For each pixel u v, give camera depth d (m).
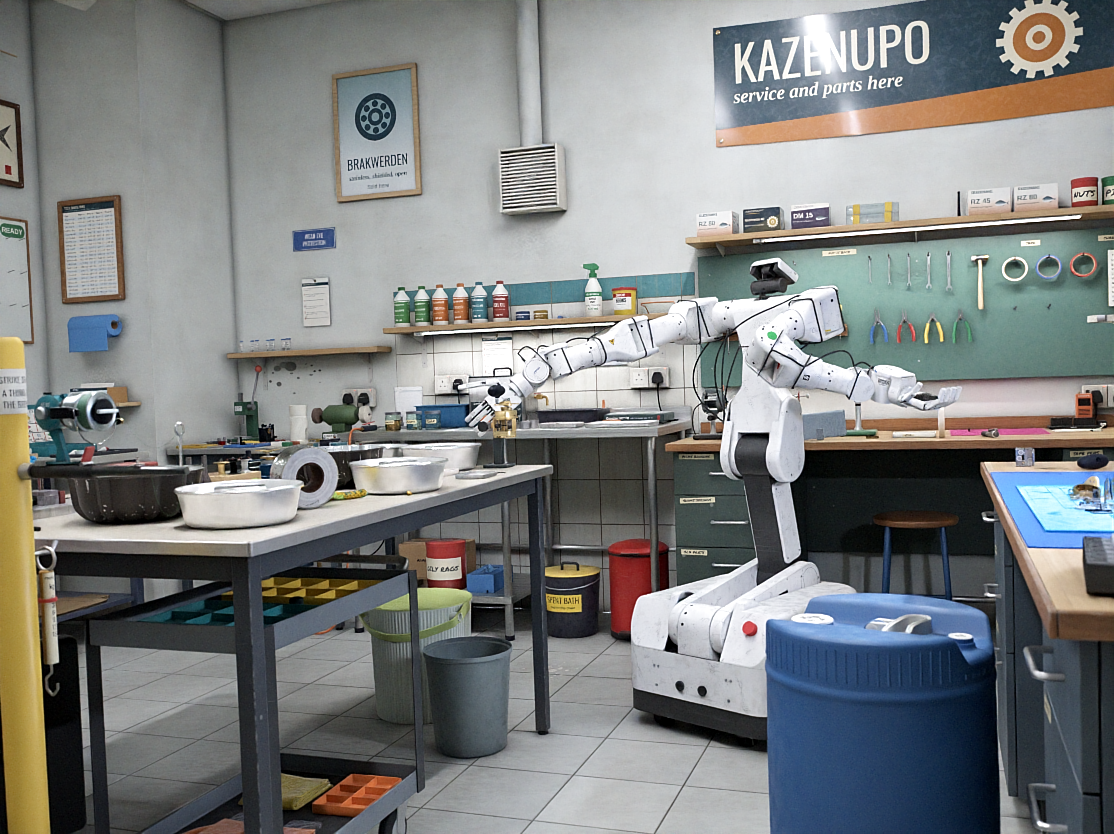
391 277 5.052
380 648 3.324
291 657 4.169
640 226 4.641
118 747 3.175
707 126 4.523
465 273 4.925
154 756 3.085
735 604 3.043
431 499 2.403
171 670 4.036
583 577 4.303
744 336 3.336
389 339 5.072
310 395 5.230
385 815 2.286
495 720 2.998
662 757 2.935
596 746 3.041
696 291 4.573
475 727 2.969
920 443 3.678
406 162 4.982
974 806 1.553
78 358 4.911
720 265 4.506
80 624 4.906
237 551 1.781
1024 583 2.355
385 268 5.060
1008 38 4.120
